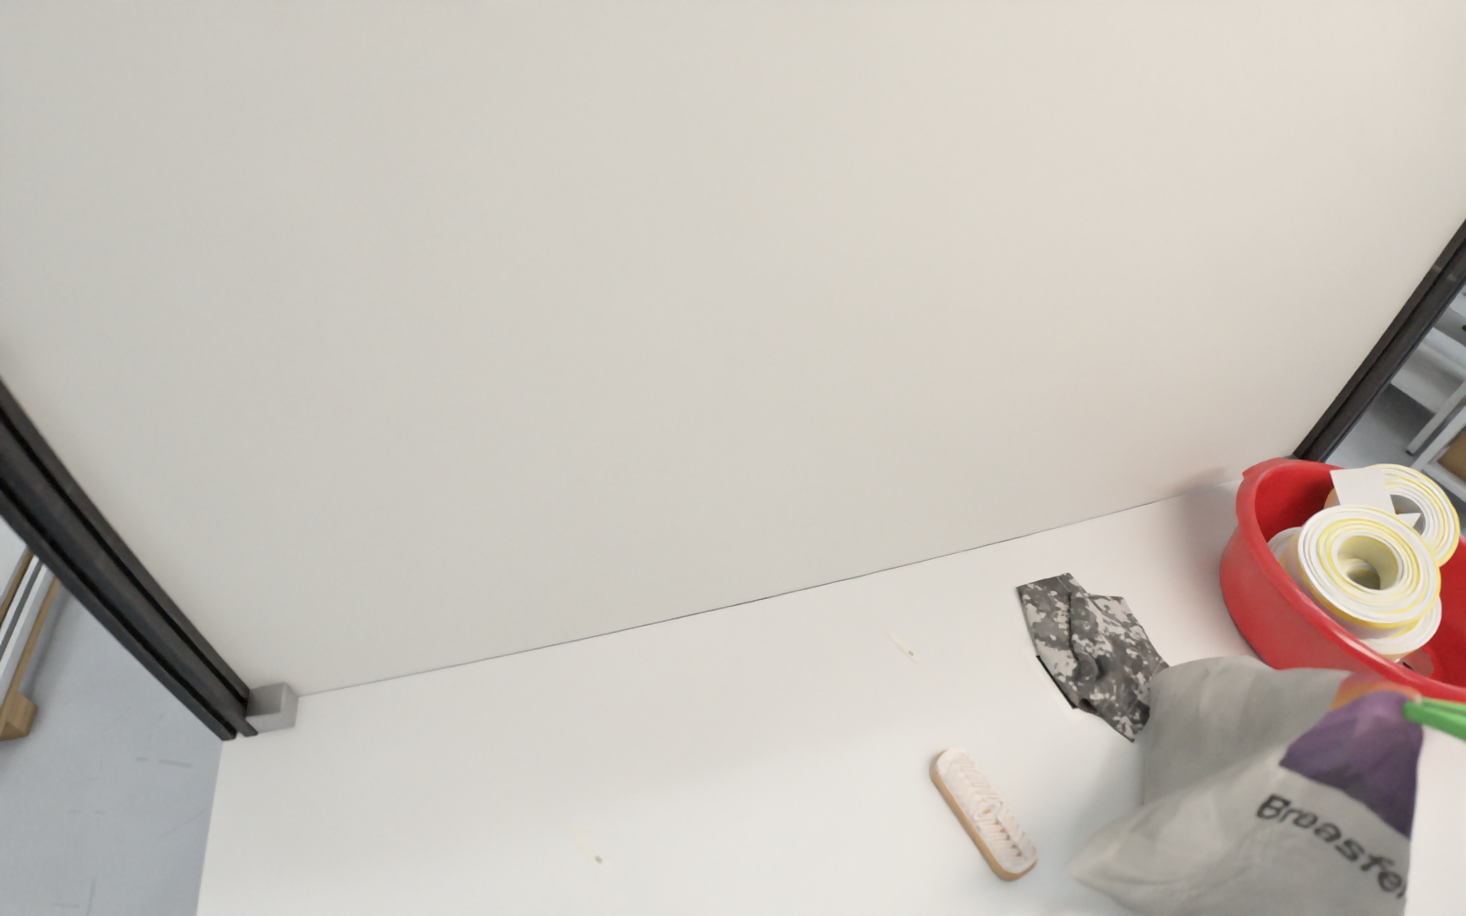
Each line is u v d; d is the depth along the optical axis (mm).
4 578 1483
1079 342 658
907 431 673
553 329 476
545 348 485
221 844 561
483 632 695
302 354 429
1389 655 642
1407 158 611
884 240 506
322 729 655
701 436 593
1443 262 756
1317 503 863
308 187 361
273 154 343
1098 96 467
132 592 479
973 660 755
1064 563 870
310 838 574
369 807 601
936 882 576
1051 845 601
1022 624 794
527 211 412
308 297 405
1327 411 952
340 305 415
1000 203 512
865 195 474
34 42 267
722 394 566
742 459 629
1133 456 851
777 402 592
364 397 466
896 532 797
